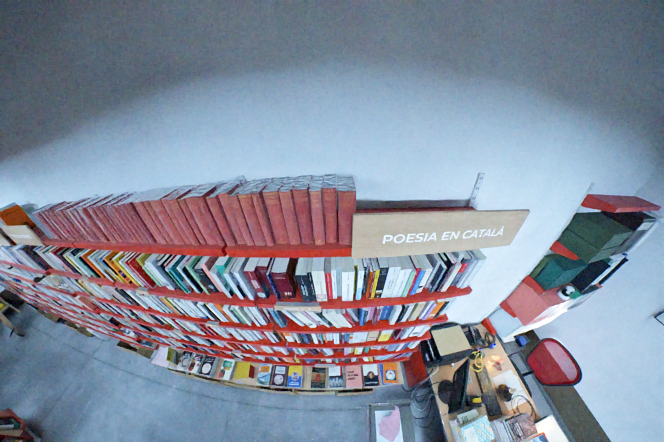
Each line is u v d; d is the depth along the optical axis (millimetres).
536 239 873
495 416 848
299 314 763
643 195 628
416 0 325
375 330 854
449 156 590
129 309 899
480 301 1278
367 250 486
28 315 1532
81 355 1394
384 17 357
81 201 482
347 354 1186
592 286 916
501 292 1231
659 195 528
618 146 499
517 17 312
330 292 676
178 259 639
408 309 781
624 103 382
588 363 872
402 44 397
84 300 913
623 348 644
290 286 659
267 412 1410
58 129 407
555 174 616
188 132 511
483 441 681
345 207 440
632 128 434
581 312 1048
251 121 513
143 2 265
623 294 730
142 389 1330
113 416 996
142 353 1546
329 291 671
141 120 462
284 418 1375
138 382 1380
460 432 765
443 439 1121
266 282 668
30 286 916
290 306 672
